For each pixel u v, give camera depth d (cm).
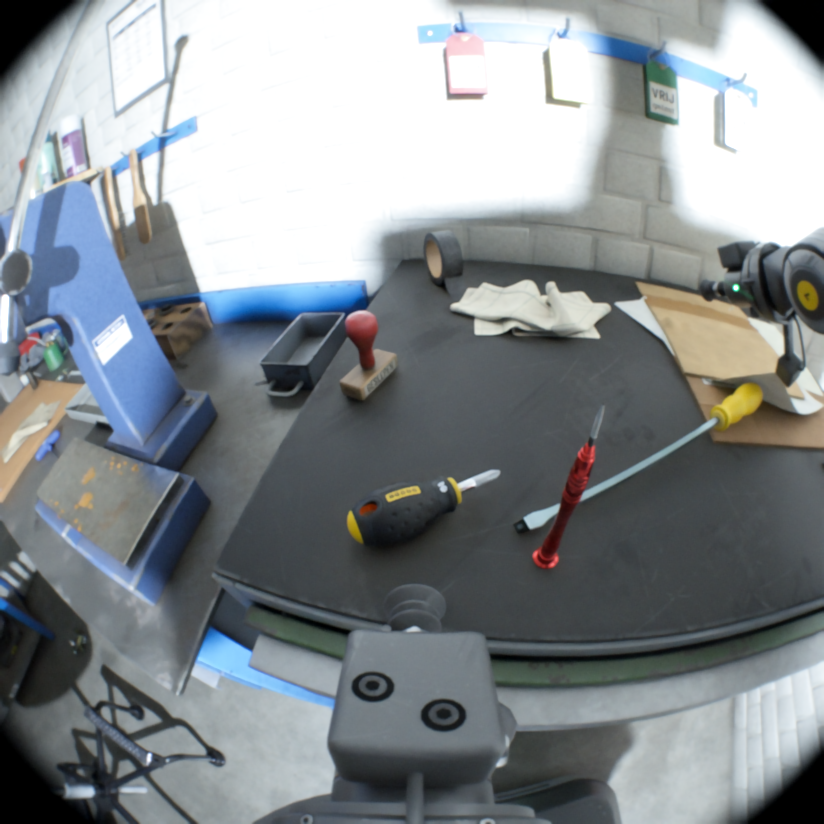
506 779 62.4
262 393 56.9
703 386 32.0
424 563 22.2
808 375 31.8
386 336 43.1
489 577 21.1
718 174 38.4
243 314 76.5
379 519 21.1
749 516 20.3
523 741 72.2
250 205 62.3
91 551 28.8
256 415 53.0
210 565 34.3
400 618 12.2
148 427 42.6
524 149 47.6
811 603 12.8
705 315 44.0
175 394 47.7
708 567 18.4
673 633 15.8
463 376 36.3
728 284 24.1
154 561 30.3
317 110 48.1
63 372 72.9
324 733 77.5
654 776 49.1
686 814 33.3
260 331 73.5
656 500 23.5
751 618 14.4
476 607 19.7
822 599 12.4
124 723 63.1
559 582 20.2
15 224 14.4
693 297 48.9
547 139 45.7
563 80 34.8
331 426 32.3
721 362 34.3
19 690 51.6
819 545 15.5
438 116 46.7
